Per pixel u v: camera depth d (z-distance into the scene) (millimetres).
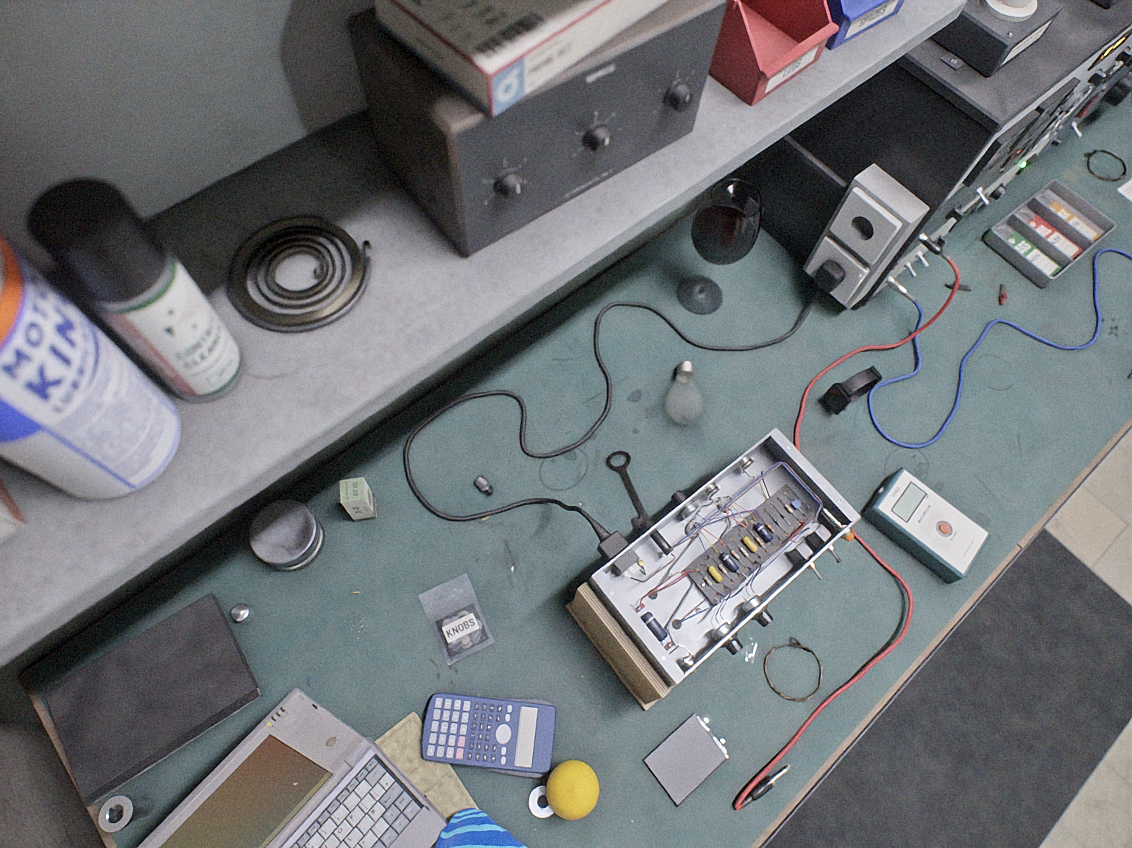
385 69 454
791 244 1193
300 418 478
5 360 321
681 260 1188
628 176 584
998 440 1080
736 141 608
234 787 718
